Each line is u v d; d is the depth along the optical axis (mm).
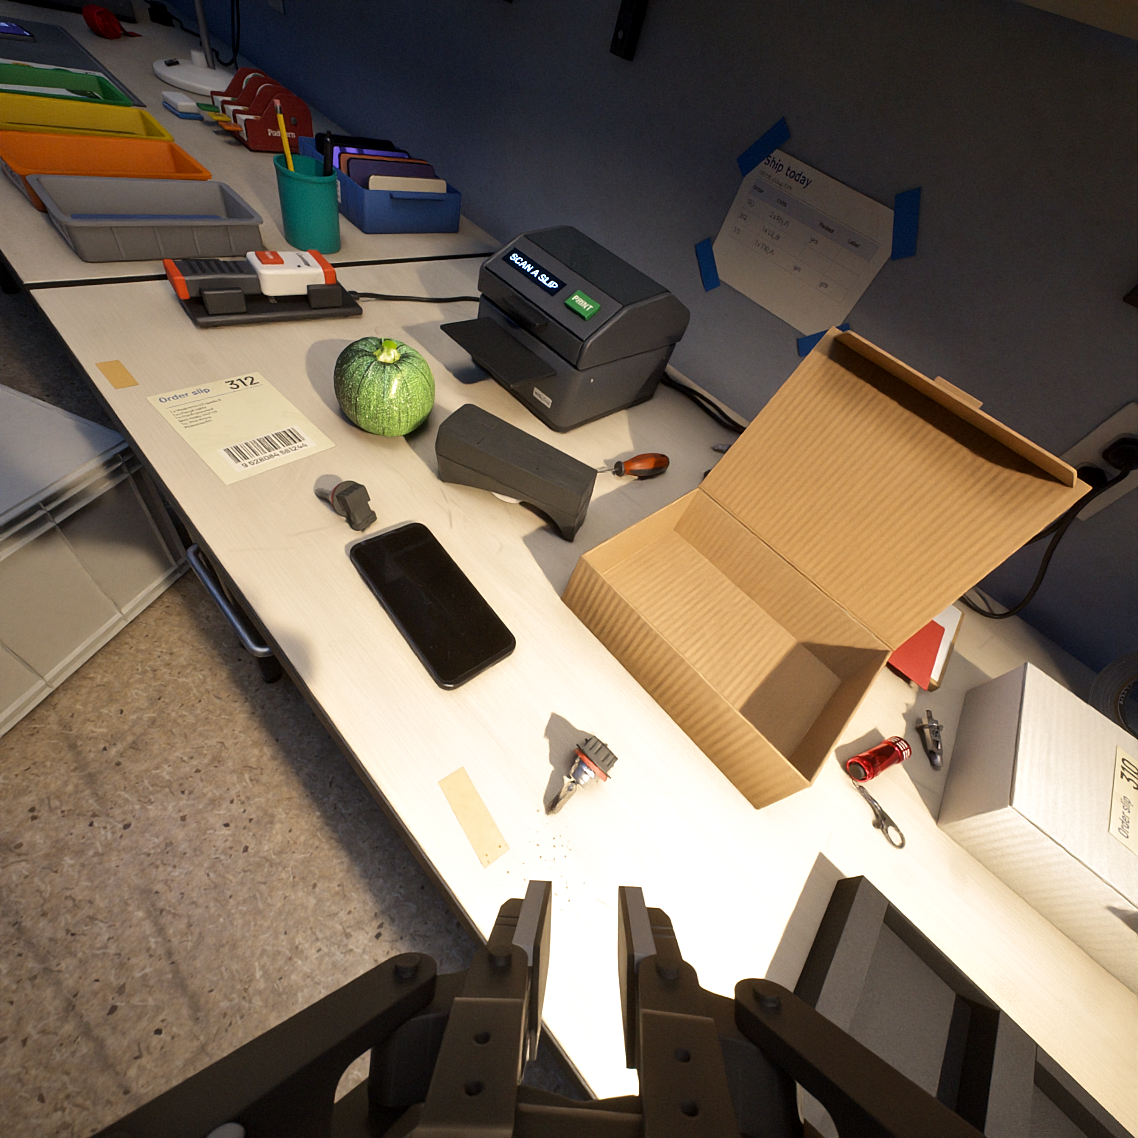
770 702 434
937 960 322
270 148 903
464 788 327
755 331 715
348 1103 91
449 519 470
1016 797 360
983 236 520
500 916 131
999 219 507
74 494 934
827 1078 77
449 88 897
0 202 593
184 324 544
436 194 832
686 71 638
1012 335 537
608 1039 268
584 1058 261
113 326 512
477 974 99
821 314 648
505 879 301
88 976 827
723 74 613
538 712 374
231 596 908
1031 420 555
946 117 502
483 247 904
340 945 935
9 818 921
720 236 692
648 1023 80
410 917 989
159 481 415
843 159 570
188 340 529
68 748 1010
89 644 1100
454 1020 79
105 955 847
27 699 1022
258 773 1072
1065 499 367
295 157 685
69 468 933
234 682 1173
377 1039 86
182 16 1341
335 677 349
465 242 896
